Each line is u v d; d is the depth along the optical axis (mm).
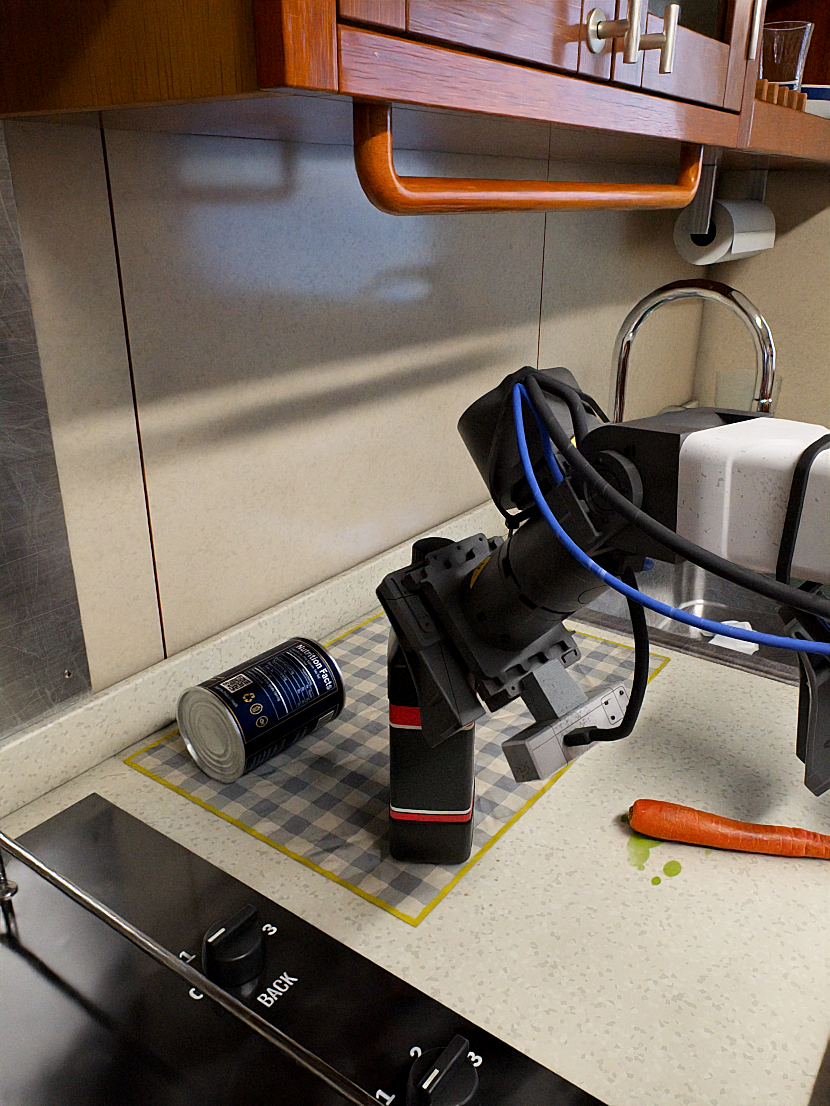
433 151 961
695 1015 527
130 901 602
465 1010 530
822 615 311
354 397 947
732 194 1679
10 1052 496
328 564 976
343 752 773
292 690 737
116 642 761
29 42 498
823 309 1647
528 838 672
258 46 395
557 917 598
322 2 398
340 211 865
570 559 445
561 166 1192
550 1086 478
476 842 665
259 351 819
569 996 539
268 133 691
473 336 1110
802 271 1649
